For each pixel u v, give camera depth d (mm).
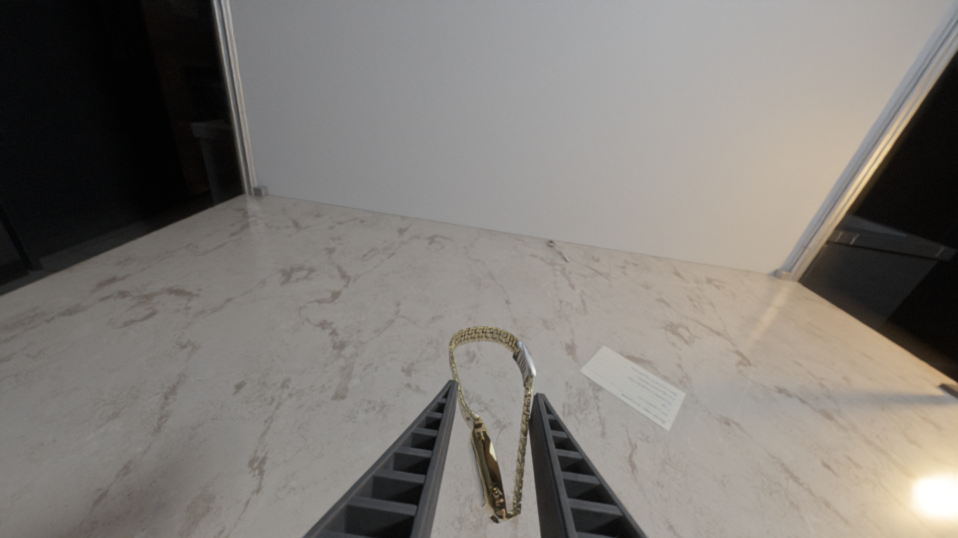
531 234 1085
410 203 1052
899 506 442
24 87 1580
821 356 730
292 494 347
